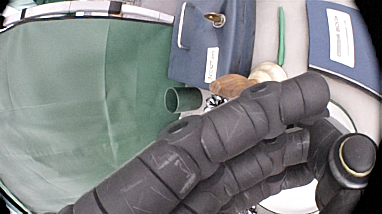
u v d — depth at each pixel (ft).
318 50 0.282
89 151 1.292
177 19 0.796
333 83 0.258
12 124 0.407
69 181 1.115
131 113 1.534
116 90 1.306
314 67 0.329
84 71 0.992
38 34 0.456
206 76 0.644
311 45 0.309
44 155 0.823
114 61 1.169
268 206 0.517
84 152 1.243
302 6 0.276
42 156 0.797
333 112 0.259
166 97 1.114
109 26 0.973
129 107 1.487
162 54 1.493
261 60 0.614
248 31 0.537
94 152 1.346
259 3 0.500
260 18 0.538
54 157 0.944
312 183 0.308
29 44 0.413
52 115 0.845
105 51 1.049
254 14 0.532
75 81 0.963
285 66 0.493
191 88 1.073
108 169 1.550
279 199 0.472
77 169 1.198
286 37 0.442
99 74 1.112
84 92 1.070
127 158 1.699
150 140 1.885
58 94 0.864
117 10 0.923
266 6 0.471
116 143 1.508
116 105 1.374
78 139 1.139
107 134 1.394
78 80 0.982
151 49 1.395
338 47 0.171
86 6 0.695
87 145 1.257
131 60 1.301
